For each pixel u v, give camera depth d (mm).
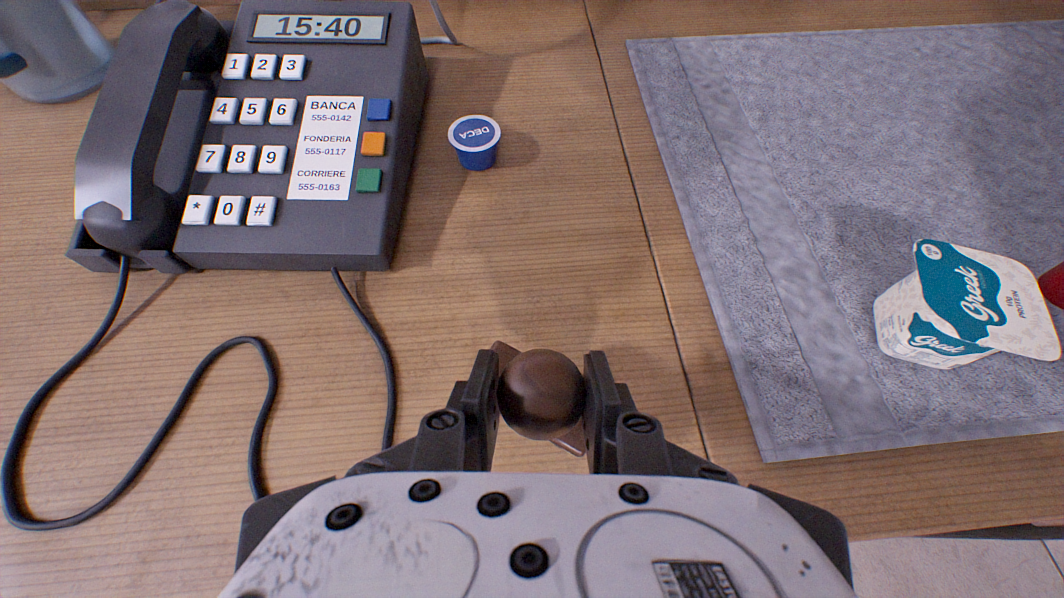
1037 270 292
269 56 310
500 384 145
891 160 341
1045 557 499
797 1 460
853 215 314
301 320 275
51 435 240
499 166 341
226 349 265
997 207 319
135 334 269
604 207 322
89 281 288
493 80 392
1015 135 357
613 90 387
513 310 280
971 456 238
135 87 274
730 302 279
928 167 338
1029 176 335
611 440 119
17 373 257
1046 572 499
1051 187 329
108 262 275
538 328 274
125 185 258
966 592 593
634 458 103
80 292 283
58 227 309
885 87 385
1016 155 345
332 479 107
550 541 69
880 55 408
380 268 285
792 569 66
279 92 306
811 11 451
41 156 342
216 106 297
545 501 79
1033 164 341
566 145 353
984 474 234
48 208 317
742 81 387
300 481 230
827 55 408
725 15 446
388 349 266
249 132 297
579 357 264
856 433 239
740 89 382
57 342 266
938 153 345
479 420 127
